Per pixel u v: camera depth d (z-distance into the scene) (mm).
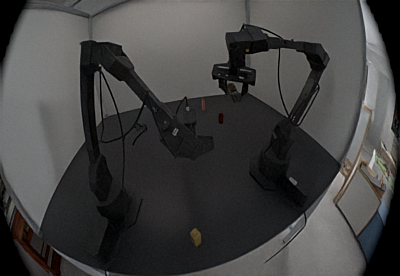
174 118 286
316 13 312
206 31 1007
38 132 277
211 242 285
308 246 634
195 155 343
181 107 1073
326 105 451
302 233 766
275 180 404
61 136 484
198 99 1213
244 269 703
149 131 786
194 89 1230
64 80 497
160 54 1020
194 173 494
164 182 464
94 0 898
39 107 281
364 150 1095
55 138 425
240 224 315
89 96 211
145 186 449
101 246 210
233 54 287
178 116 930
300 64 589
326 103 449
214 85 1253
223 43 1083
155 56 1017
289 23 557
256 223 307
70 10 345
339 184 952
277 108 921
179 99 1241
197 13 916
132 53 951
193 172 498
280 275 558
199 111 975
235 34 267
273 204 342
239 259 781
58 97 451
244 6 928
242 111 934
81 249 206
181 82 1174
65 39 417
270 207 337
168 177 484
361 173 425
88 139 235
